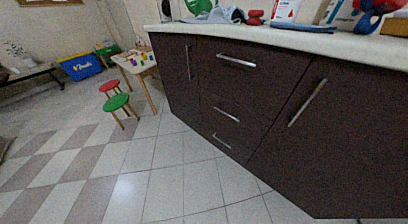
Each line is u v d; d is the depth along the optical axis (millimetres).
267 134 407
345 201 316
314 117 265
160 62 678
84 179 695
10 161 783
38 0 1404
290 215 541
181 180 702
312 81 231
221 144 704
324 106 238
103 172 732
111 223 537
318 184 357
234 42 312
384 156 202
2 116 1243
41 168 744
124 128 1034
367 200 268
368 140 209
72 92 1632
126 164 777
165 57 607
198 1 541
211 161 791
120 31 1889
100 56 2122
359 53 155
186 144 898
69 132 1010
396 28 207
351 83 188
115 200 614
